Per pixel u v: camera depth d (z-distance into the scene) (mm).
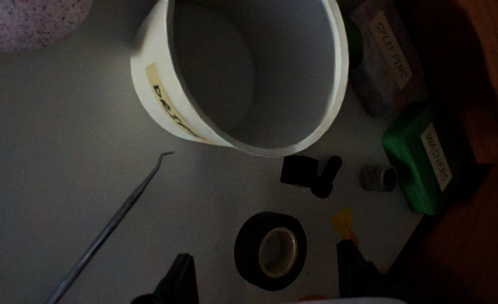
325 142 372
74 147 242
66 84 240
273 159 335
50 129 234
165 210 277
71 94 241
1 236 218
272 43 299
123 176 260
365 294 139
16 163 223
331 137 377
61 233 237
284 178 334
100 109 252
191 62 287
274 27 289
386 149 419
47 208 232
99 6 252
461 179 534
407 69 398
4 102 220
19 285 222
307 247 357
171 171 280
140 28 252
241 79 313
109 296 253
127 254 260
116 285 256
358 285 155
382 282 149
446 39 421
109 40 256
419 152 410
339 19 255
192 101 192
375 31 368
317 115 255
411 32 443
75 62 243
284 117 277
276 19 284
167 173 278
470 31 398
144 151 269
